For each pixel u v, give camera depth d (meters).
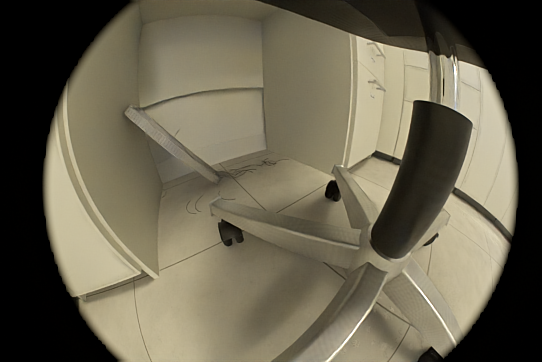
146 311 0.103
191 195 0.430
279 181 0.492
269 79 0.563
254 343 0.111
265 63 0.531
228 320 0.140
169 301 0.141
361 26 0.086
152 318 0.097
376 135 0.573
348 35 0.217
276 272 0.220
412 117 0.062
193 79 0.404
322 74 0.362
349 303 0.080
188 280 0.189
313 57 0.348
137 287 0.135
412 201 0.070
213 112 0.554
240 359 0.084
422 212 0.064
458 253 0.133
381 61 0.355
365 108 0.385
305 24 0.278
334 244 0.137
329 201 0.388
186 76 0.378
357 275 0.103
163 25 0.153
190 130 0.523
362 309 0.072
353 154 0.447
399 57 0.312
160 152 0.466
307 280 0.204
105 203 0.098
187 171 0.585
